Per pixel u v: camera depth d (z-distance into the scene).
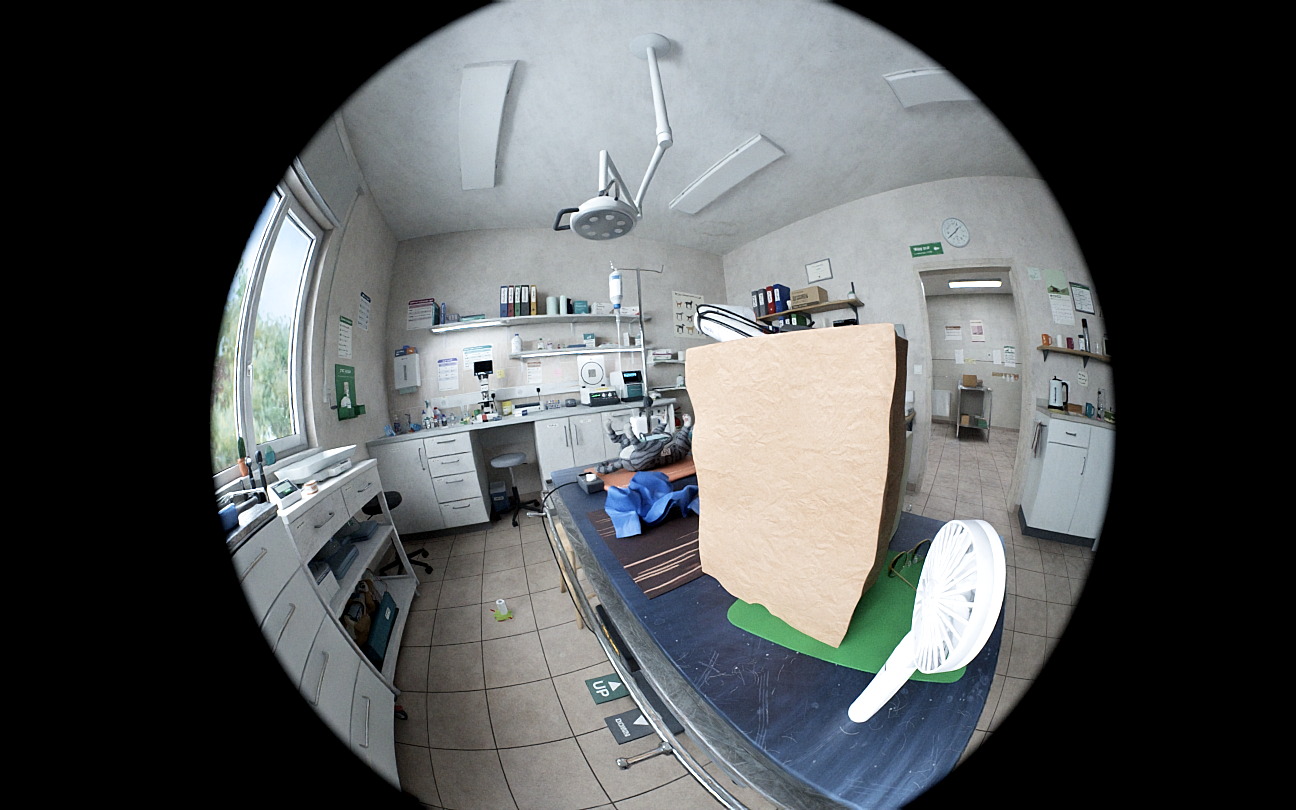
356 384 1.172
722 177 1.698
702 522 0.397
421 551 1.356
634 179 1.773
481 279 2.110
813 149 1.191
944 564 0.096
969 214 0.763
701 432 0.364
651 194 2.028
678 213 2.402
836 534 0.223
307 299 0.490
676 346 3.314
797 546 0.263
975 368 3.160
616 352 2.930
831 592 0.224
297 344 0.475
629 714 0.512
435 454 1.630
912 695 0.097
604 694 0.583
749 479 0.306
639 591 0.383
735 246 3.219
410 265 1.662
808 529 0.250
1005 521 0.839
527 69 0.427
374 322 1.390
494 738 0.363
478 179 1.224
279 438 0.363
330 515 0.433
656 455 0.880
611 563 0.461
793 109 0.826
